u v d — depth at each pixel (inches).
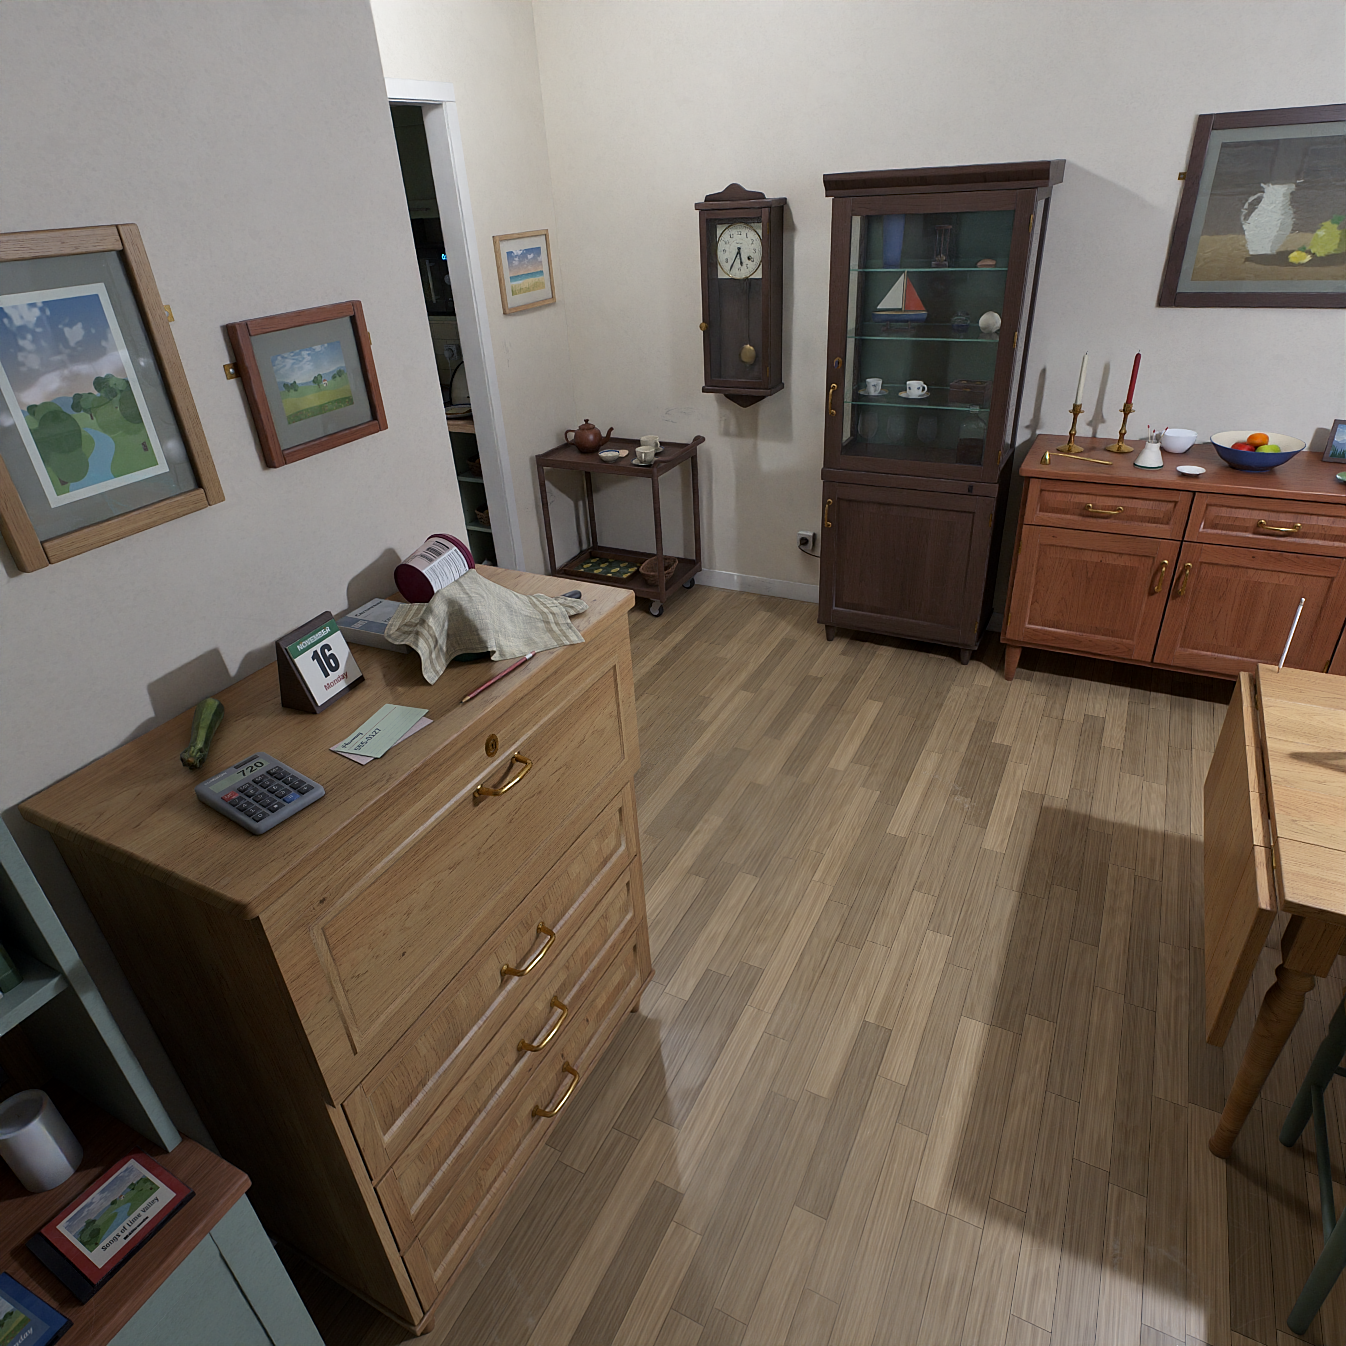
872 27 118.97
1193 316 117.50
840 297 122.03
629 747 69.62
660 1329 62.43
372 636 58.26
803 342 143.30
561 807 61.84
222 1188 43.49
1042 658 142.09
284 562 58.04
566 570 169.78
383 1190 52.89
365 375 60.31
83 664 47.66
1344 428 111.56
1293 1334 60.09
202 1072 54.61
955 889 98.35
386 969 48.15
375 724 50.00
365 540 63.97
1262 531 109.38
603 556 176.34
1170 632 119.94
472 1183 62.46
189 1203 42.93
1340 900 55.28
